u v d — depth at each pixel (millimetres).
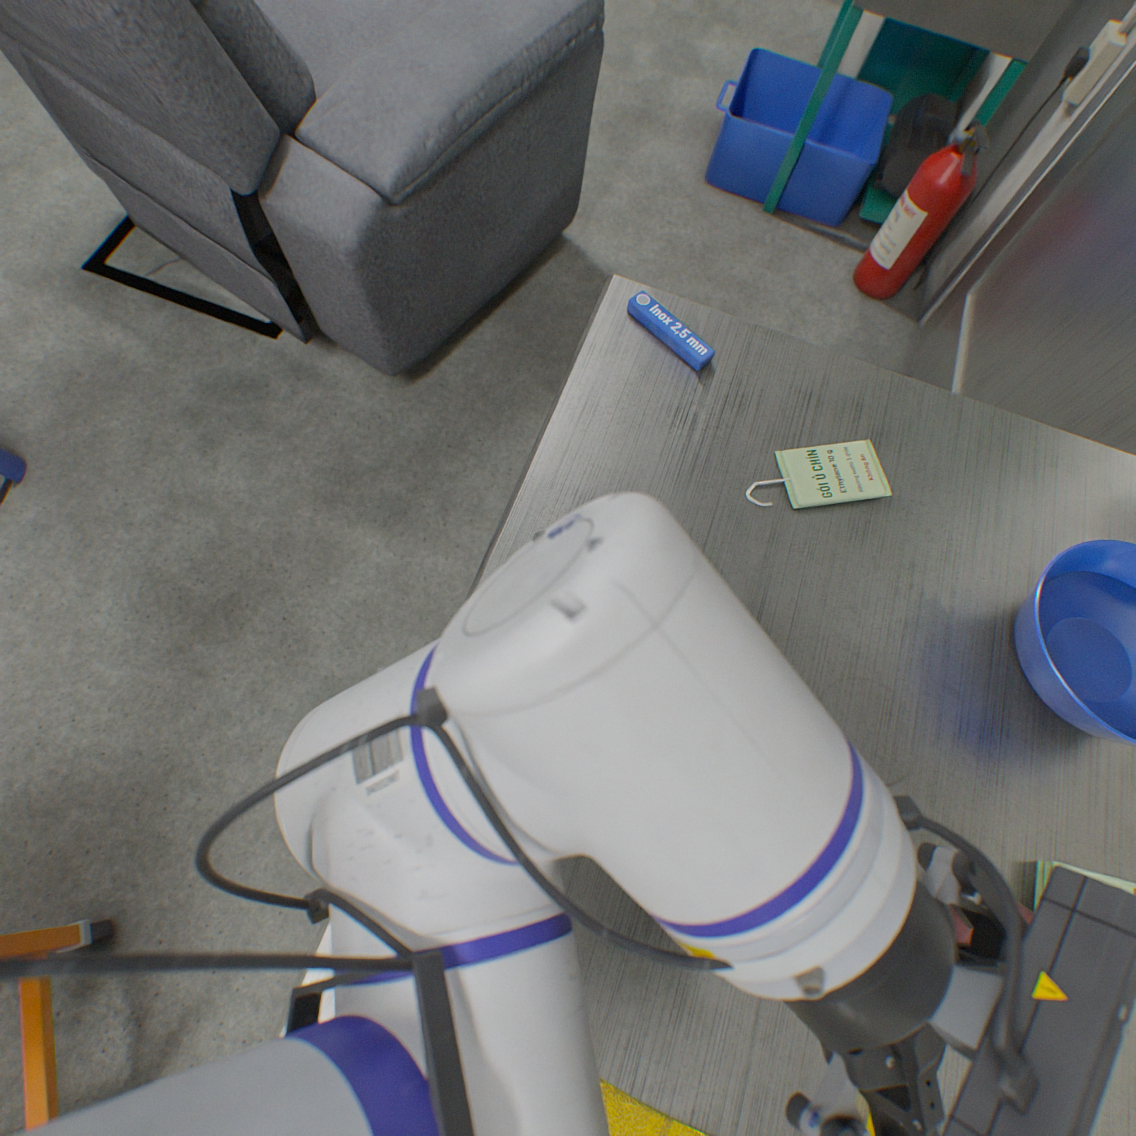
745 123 1853
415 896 260
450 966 251
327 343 1692
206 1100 187
